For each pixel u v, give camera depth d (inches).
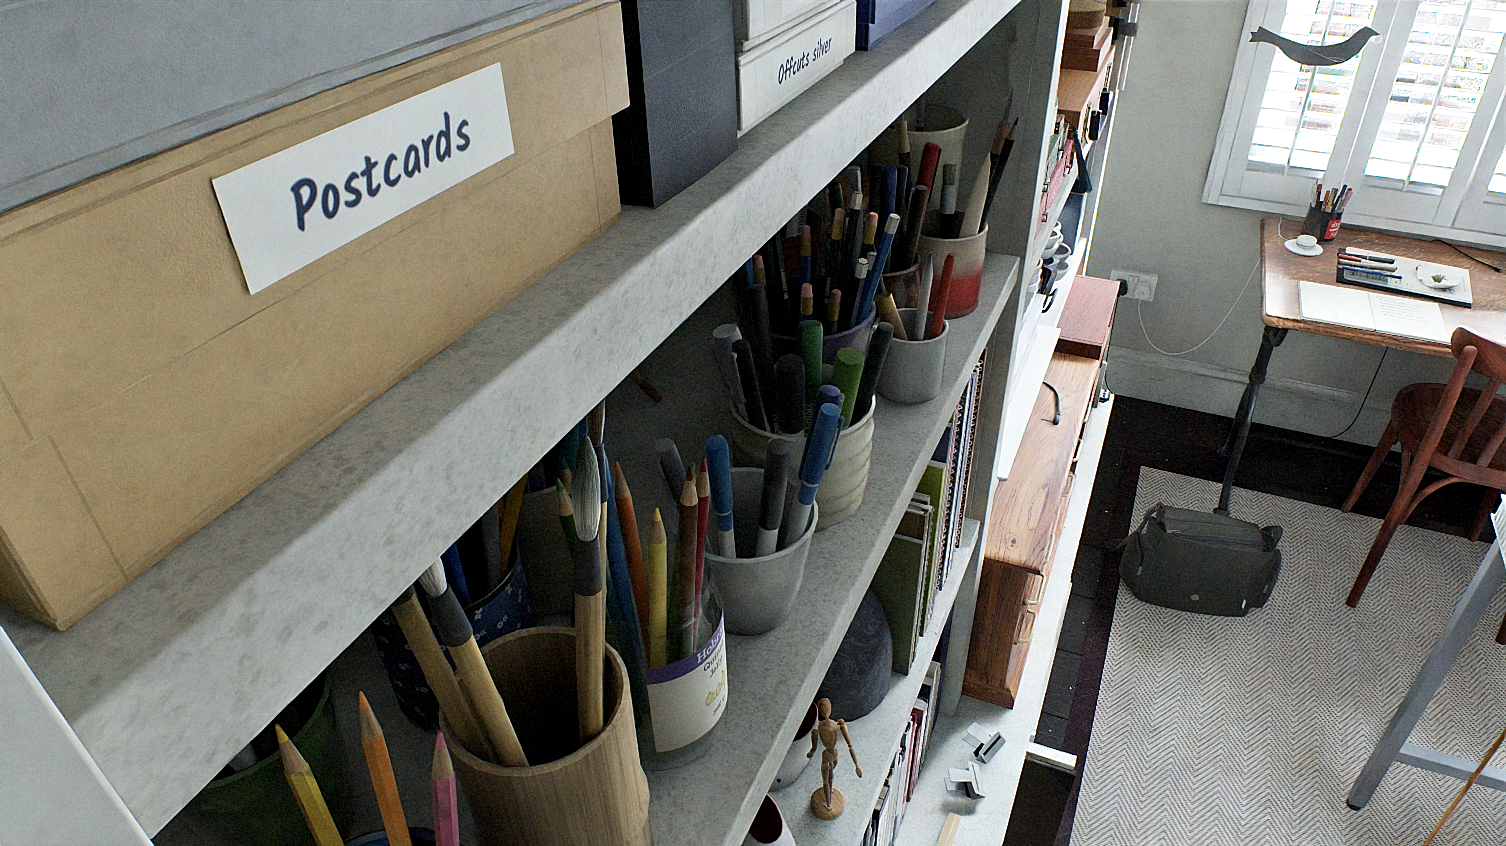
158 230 5.42
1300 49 96.95
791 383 20.46
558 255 9.61
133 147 5.22
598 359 9.27
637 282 9.64
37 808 4.60
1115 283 72.18
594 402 9.38
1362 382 115.63
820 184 14.05
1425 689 67.71
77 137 4.92
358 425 7.33
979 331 32.54
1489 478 85.07
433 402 7.58
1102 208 117.78
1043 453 55.87
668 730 17.53
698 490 16.08
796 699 19.83
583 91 9.08
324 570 6.47
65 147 4.88
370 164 6.80
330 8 6.22
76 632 5.56
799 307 27.60
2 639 4.28
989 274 36.17
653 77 10.14
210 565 6.04
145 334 5.48
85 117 4.94
